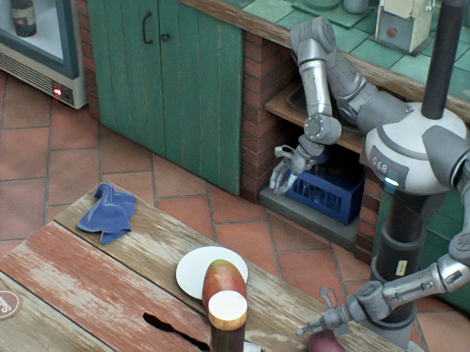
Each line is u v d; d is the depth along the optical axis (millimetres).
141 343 1893
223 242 3424
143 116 3724
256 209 3571
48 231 2153
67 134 3936
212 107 3397
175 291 2007
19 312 1955
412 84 2697
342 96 2046
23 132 3944
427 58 2800
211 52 3232
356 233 3385
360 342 1900
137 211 2210
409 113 1979
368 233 3239
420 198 2046
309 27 1901
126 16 3440
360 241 3291
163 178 3713
